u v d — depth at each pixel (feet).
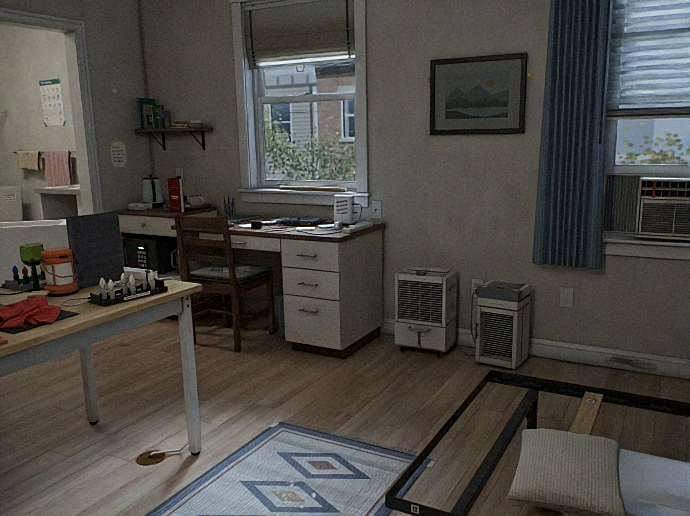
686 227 10.390
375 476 7.972
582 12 10.143
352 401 10.244
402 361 11.982
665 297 10.814
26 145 20.408
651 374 11.120
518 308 11.121
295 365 11.884
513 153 11.589
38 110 19.784
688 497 6.545
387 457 8.435
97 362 12.244
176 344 13.209
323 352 12.363
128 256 15.145
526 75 11.209
